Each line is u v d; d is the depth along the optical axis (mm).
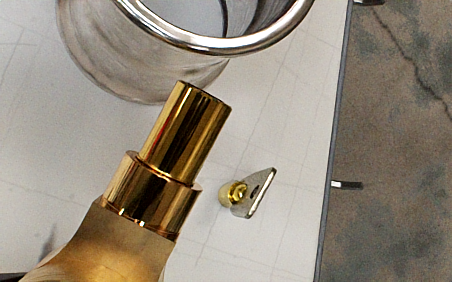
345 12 298
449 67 1355
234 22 257
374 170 1267
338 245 1225
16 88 241
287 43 285
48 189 243
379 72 1288
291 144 282
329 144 290
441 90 1343
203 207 265
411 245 1288
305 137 285
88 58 243
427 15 1343
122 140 254
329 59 293
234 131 273
